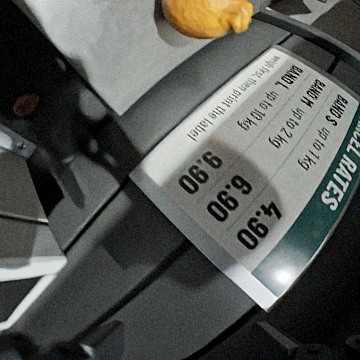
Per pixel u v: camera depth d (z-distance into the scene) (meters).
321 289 0.124
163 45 0.151
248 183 0.164
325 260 0.131
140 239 0.176
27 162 0.172
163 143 0.194
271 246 0.143
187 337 0.138
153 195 0.180
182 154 0.186
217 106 0.194
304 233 0.139
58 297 0.174
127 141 0.213
